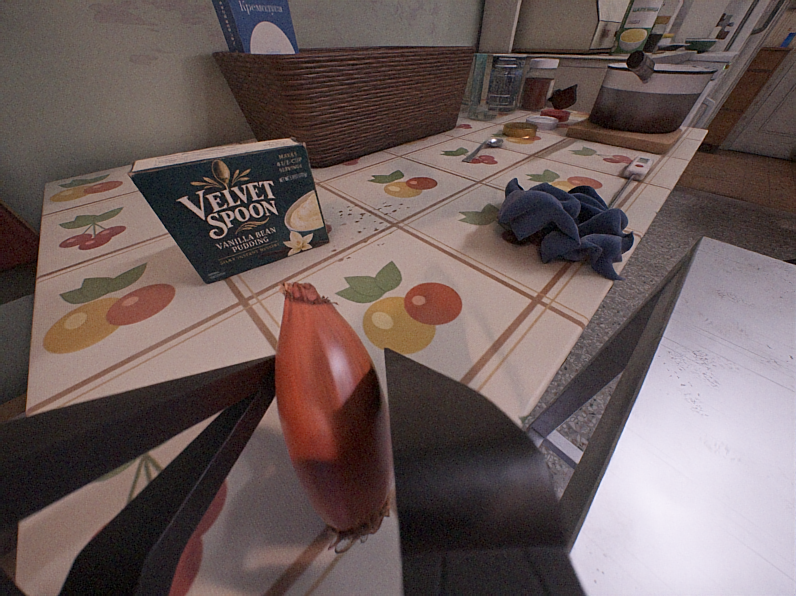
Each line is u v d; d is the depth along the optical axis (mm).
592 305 194
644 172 352
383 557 101
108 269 230
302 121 348
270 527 107
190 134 476
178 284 215
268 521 108
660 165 404
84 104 378
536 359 162
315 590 94
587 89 709
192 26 414
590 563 108
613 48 692
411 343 172
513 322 183
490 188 345
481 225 278
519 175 377
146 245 257
